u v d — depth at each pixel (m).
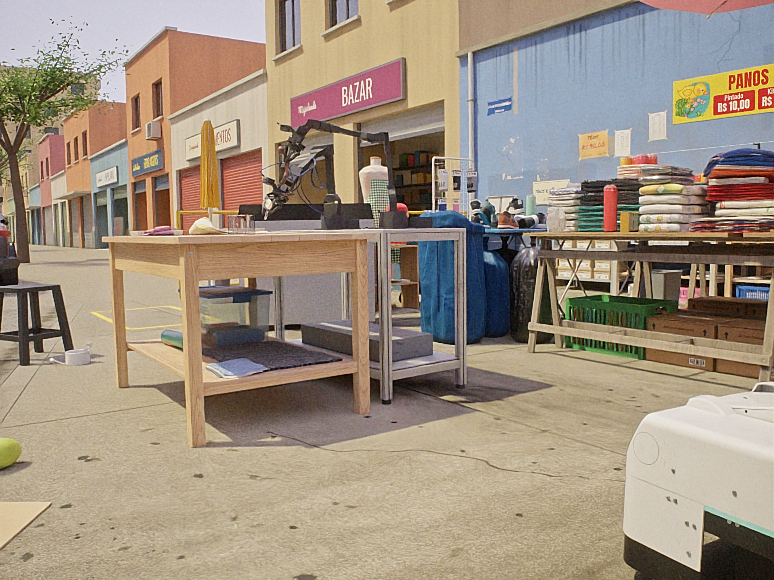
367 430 2.502
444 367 3.051
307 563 1.498
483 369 3.550
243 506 1.817
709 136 6.815
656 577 1.301
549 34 8.464
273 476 2.041
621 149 7.708
